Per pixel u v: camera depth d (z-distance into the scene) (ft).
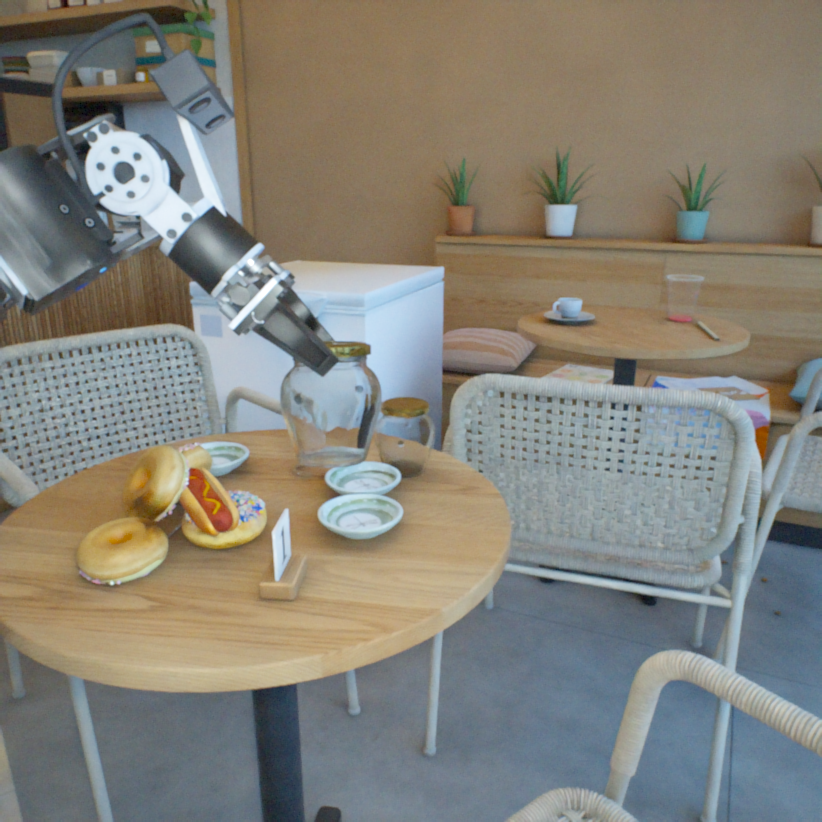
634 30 8.469
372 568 2.434
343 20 9.893
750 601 6.617
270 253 11.476
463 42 9.315
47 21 10.852
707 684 2.320
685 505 4.031
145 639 2.062
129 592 2.296
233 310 1.661
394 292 6.796
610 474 4.056
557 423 4.015
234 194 11.394
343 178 10.572
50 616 2.171
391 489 3.051
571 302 6.428
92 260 1.587
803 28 7.796
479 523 2.749
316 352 1.748
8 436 4.744
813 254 7.901
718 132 8.410
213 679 1.946
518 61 9.102
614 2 8.472
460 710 5.270
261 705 3.059
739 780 4.654
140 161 1.635
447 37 9.380
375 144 10.214
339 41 10.002
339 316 6.357
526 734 5.042
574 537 4.348
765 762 4.797
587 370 8.916
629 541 4.240
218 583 2.346
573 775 4.695
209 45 10.702
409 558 2.498
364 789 4.591
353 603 2.234
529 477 4.248
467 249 9.575
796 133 8.095
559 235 9.094
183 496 2.540
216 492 2.581
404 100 9.857
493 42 9.161
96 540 2.393
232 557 2.507
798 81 7.950
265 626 2.121
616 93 8.740
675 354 5.515
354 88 10.106
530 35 8.956
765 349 8.411
